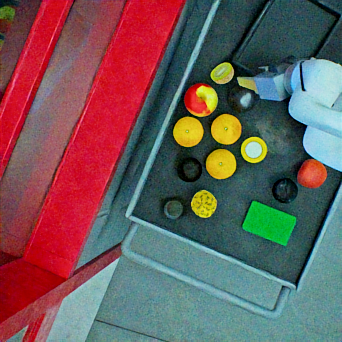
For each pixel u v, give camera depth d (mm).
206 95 1730
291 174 1783
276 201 1787
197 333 2652
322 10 1770
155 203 1815
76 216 1774
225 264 2641
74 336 2690
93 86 1760
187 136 1747
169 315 2661
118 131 1763
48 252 1782
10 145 1225
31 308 1504
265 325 2629
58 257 1779
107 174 1767
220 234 1800
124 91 1761
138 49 1757
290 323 2621
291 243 1785
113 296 2680
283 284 1762
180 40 2050
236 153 1795
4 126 1220
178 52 2106
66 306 2692
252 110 1791
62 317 2694
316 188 1778
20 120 1222
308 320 2615
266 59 1783
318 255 2610
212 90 1735
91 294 2683
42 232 1783
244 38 1791
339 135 1386
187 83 1805
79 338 2689
